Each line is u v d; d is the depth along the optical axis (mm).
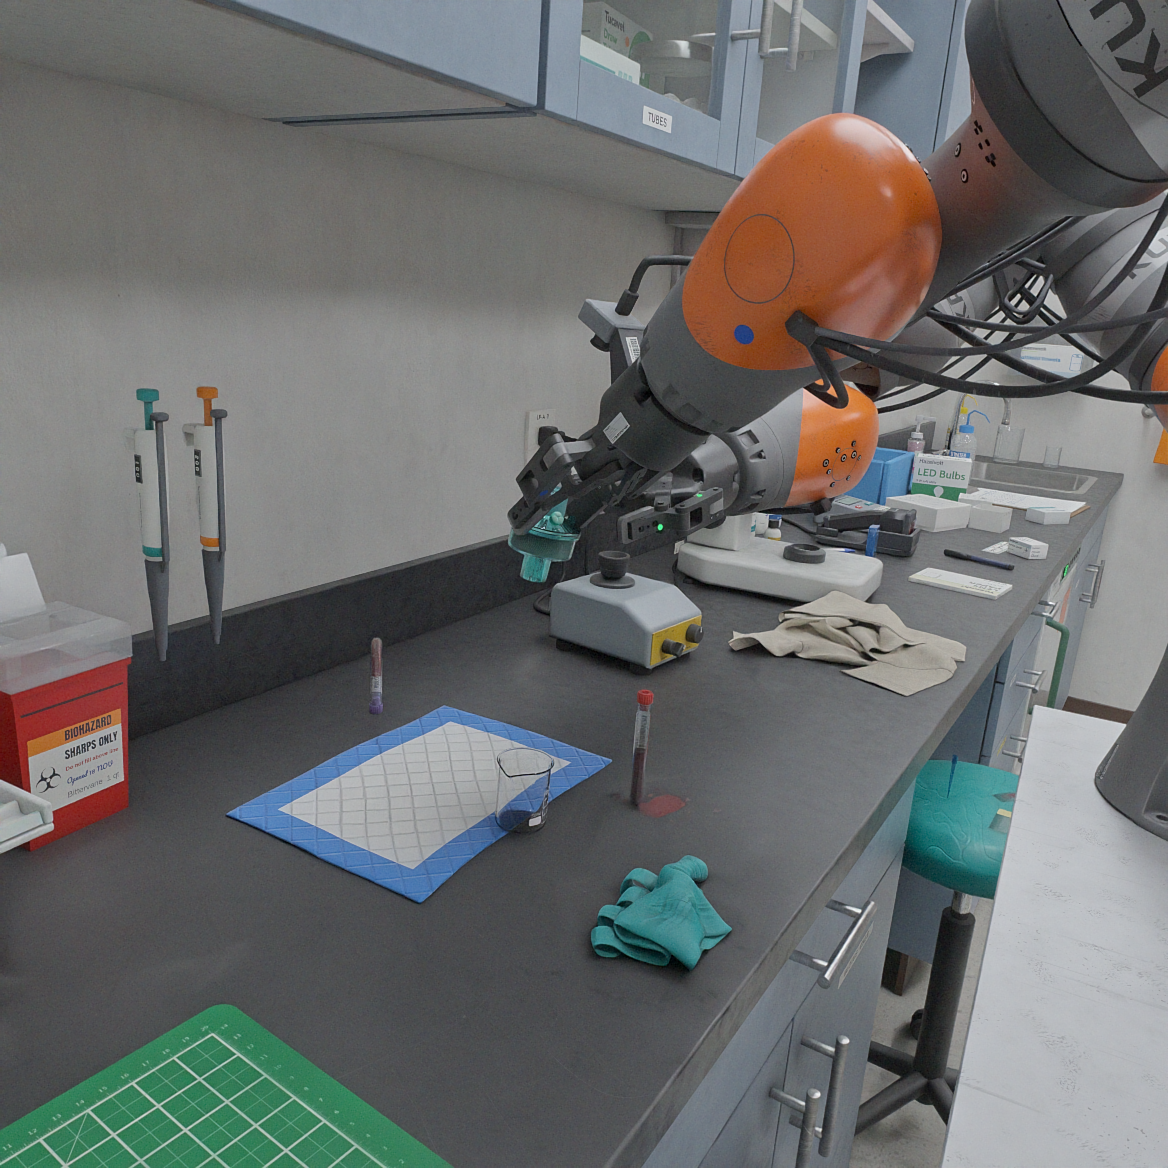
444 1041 606
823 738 1077
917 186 534
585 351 1567
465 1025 620
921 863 1451
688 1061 605
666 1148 681
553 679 1193
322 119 958
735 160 1169
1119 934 759
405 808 871
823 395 662
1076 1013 667
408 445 1260
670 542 1909
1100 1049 635
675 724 1088
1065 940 747
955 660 1354
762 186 559
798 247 549
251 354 1027
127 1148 514
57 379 860
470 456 1372
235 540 1058
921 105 1912
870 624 1431
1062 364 3279
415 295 1216
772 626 1451
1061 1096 594
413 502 1290
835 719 1130
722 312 595
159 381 944
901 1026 1983
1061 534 2251
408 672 1185
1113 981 703
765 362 603
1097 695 3514
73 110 826
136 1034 595
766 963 710
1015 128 477
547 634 1351
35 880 737
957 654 1371
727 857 830
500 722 1057
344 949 683
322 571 1176
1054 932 756
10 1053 574
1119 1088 603
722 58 1101
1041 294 991
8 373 824
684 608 1273
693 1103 713
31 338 834
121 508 936
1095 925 768
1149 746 940
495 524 1454
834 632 1378
